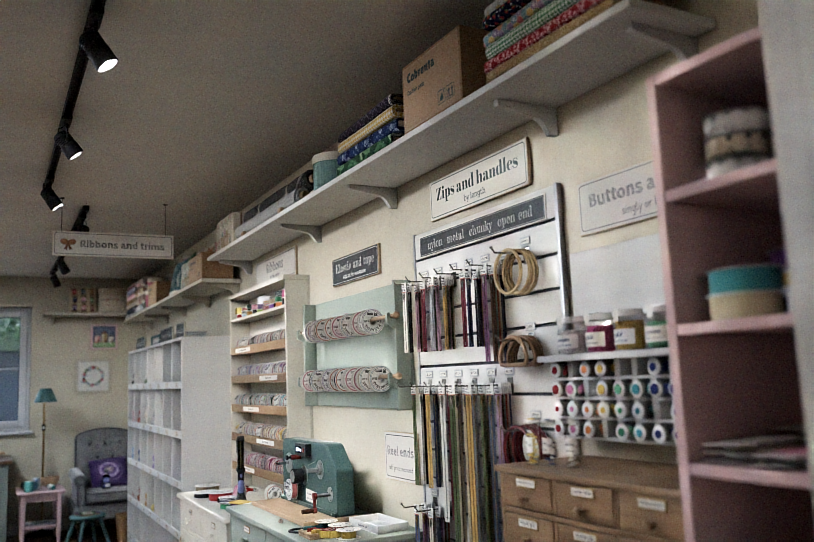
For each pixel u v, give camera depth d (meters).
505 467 1.904
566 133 2.222
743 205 1.448
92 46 2.246
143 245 4.770
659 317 1.876
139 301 7.091
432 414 2.811
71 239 4.579
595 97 2.118
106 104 3.109
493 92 2.116
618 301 2.000
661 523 1.471
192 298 5.741
